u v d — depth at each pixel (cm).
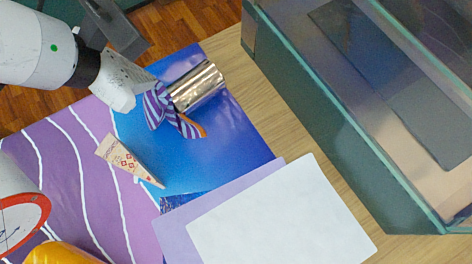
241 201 52.0
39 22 26.0
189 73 53.6
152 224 50.8
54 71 27.7
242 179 53.6
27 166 54.8
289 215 51.1
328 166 54.5
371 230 50.4
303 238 49.7
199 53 63.1
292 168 53.7
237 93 60.2
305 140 56.4
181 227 50.6
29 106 161.9
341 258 48.6
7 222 21.4
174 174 54.1
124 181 53.7
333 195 52.5
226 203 51.9
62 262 43.4
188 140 56.5
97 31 30.3
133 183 53.4
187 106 52.7
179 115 53.2
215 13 184.7
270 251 49.0
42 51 26.0
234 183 53.3
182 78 53.3
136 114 58.6
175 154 55.5
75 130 57.2
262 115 58.4
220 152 55.6
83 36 31.3
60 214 51.6
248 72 62.0
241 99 59.7
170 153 55.6
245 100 59.6
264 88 60.6
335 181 53.5
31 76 26.6
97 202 52.3
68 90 165.4
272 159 55.0
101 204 52.2
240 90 60.5
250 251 49.1
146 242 49.8
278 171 53.6
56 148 56.0
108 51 38.3
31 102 162.8
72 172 54.4
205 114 58.5
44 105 162.1
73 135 56.9
